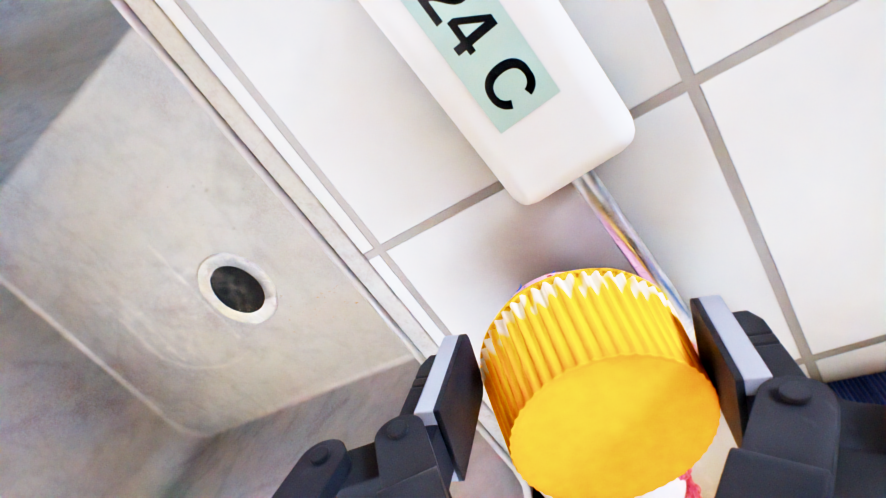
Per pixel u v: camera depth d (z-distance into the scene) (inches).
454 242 6.53
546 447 4.75
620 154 5.47
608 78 5.08
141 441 22.19
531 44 4.39
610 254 6.17
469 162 5.88
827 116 4.85
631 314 4.65
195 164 15.31
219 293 18.18
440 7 4.36
